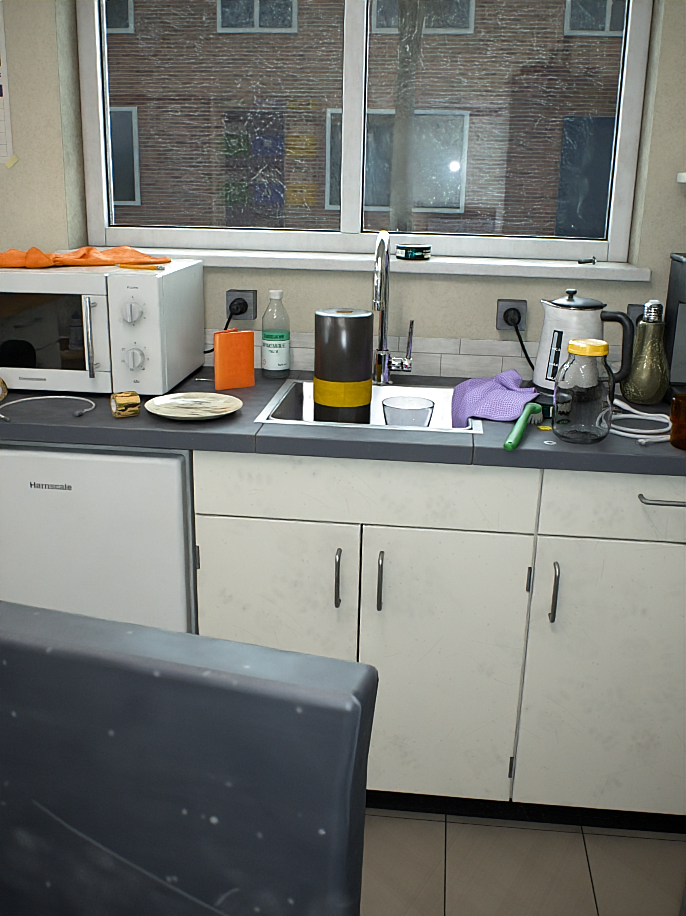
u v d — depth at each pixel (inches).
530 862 75.11
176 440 69.08
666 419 74.05
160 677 22.16
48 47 84.48
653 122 80.54
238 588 73.12
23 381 77.89
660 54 78.81
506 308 85.17
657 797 74.55
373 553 70.87
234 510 71.12
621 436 69.81
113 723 22.90
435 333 88.44
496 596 70.78
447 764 75.84
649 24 82.55
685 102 79.74
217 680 21.79
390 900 70.89
